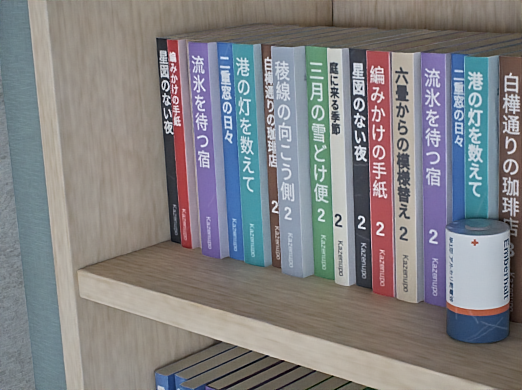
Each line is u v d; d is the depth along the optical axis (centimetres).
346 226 67.6
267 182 72.1
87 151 74.0
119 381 78.9
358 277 68.3
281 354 62.5
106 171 75.4
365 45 66.0
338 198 67.4
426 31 72.1
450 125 61.6
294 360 61.9
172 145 77.7
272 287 69.0
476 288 57.5
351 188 67.4
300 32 75.3
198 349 84.4
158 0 76.8
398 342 59.1
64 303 75.8
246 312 64.8
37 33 71.2
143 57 76.5
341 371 59.6
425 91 61.7
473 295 57.7
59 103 71.7
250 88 70.3
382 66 62.9
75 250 74.3
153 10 76.6
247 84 70.4
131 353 79.4
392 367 57.0
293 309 64.9
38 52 71.5
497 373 54.6
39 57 71.6
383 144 64.0
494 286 57.5
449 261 58.3
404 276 65.0
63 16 71.0
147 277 72.2
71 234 73.9
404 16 85.8
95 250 75.6
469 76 58.9
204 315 66.4
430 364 56.0
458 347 58.0
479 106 58.8
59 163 72.6
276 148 69.6
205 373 80.0
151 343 80.7
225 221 75.2
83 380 76.4
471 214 60.7
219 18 81.3
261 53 70.1
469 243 57.0
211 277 71.5
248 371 80.0
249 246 73.5
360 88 64.9
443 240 63.1
